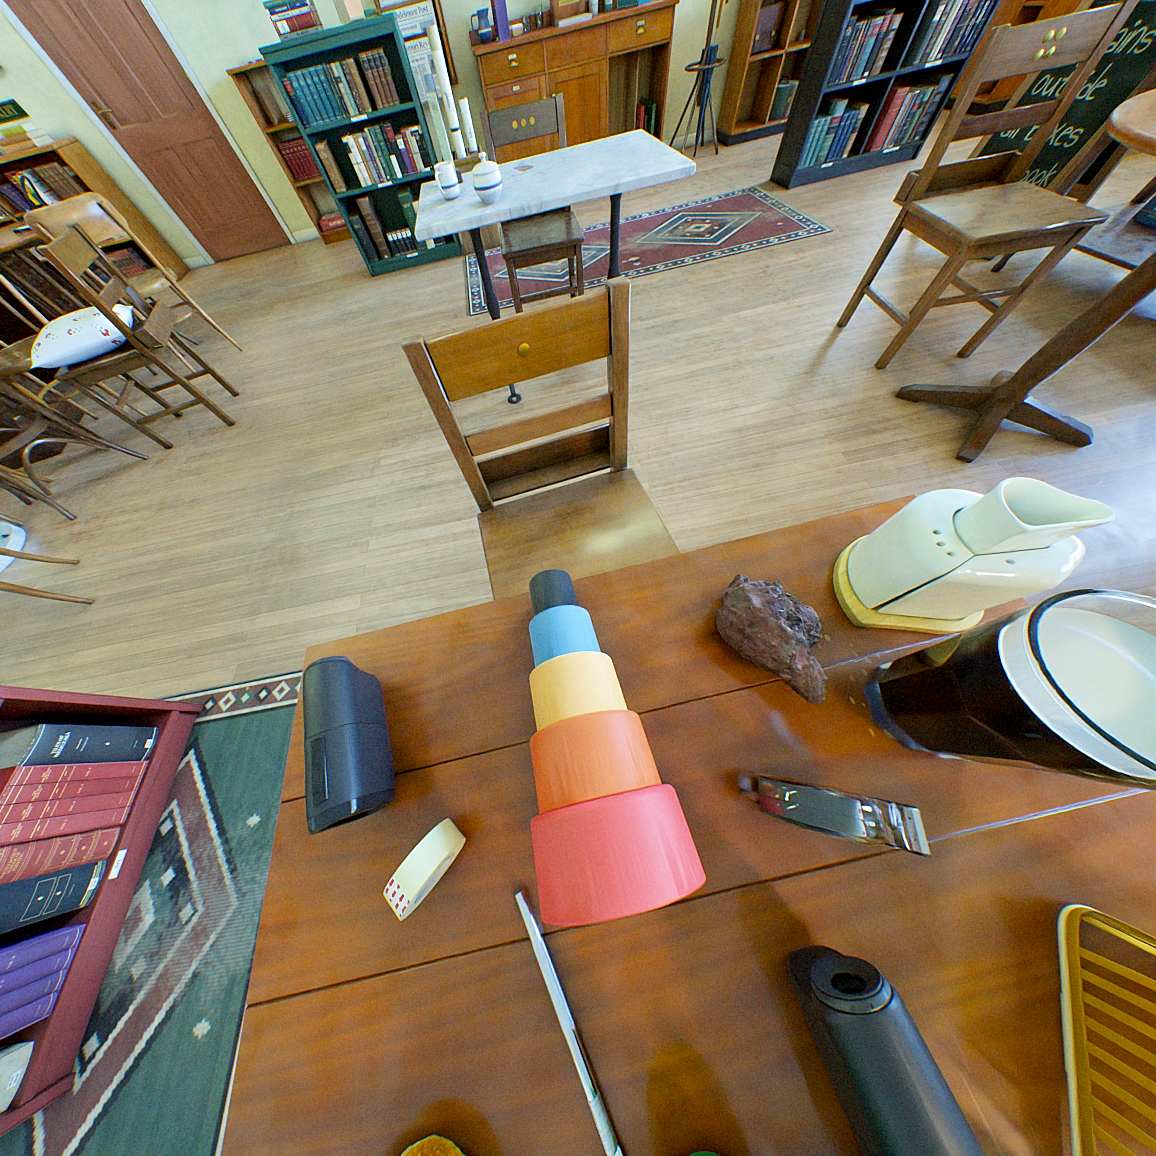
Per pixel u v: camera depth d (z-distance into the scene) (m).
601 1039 0.207
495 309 1.550
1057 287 1.618
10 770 0.754
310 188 3.353
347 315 2.554
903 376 1.461
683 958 0.219
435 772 0.292
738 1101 0.190
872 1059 0.148
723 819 0.251
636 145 1.250
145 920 0.859
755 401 1.507
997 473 1.170
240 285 3.229
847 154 2.517
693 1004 0.209
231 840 0.922
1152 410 1.213
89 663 1.283
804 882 0.229
